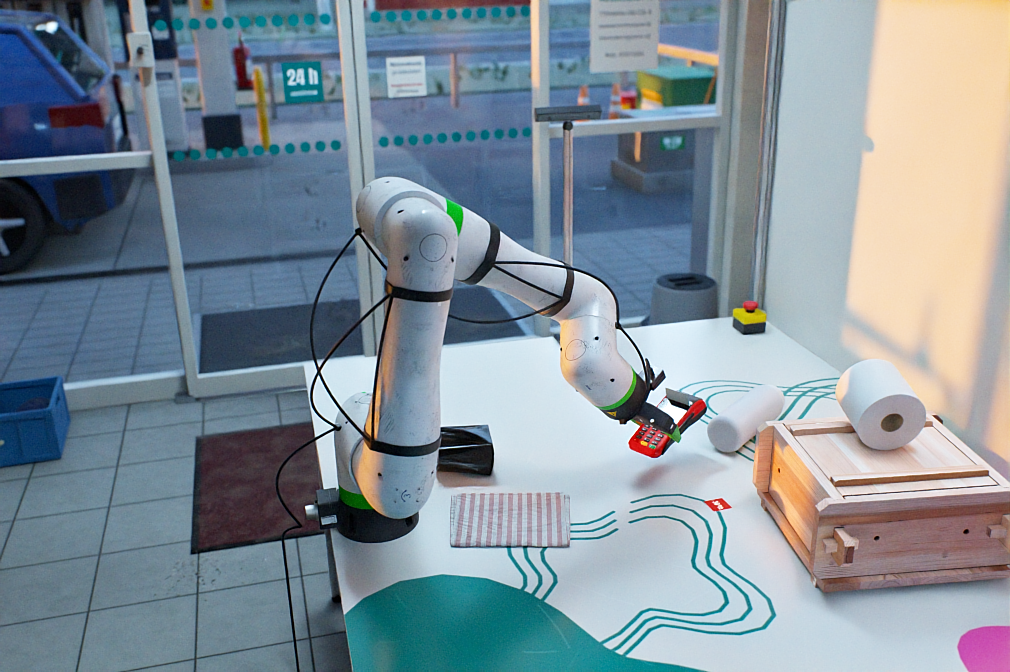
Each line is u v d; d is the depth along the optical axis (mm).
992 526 1626
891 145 2192
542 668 1490
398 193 1570
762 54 4255
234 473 3565
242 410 4072
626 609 1618
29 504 3405
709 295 4144
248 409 4080
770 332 2758
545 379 2491
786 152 2632
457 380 2498
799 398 2353
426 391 1571
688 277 4289
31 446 3657
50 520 3304
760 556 1749
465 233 1695
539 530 1836
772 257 2767
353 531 1834
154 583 2957
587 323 1810
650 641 1542
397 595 1667
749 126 4356
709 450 2121
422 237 1482
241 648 2670
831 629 1559
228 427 3928
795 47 2533
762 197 2735
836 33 2350
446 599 1654
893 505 1596
